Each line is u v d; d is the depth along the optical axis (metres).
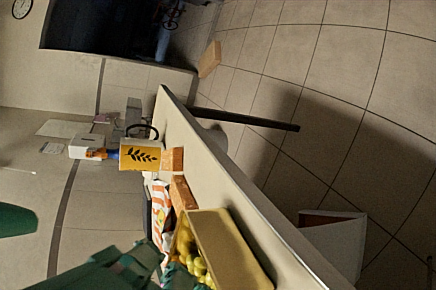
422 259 0.328
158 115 0.600
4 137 0.825
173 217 0.376
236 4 1.744
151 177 0.601
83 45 5.694
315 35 0.922
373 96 0.646
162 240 0.324
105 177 1.086
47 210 0.628
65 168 0.972
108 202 0.906
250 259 0.143
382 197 0.566
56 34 3.045
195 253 0.242
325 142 0.854
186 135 0.335
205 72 2.078
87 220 0.725
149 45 10.450
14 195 0.546
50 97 1.521
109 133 1.656
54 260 0.434
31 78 1.301
